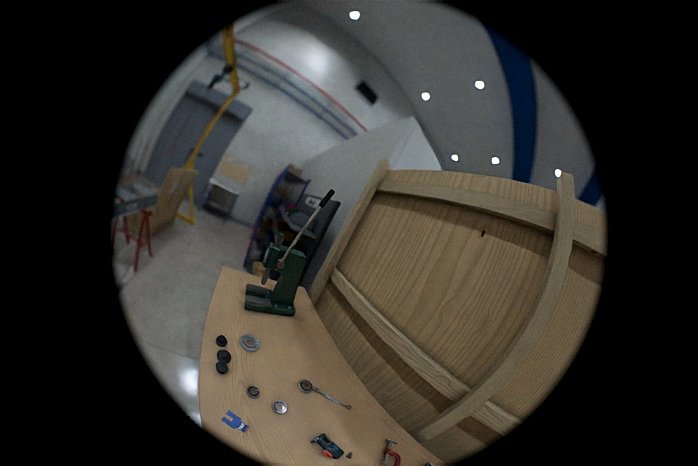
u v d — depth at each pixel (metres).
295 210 1.553
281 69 2.521
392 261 0.884
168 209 1.128
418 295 0.689
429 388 0.419
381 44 2.917
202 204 2.875
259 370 0.348
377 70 4.166
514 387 0.170
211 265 1.579
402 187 0.979
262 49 1.701
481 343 0.383
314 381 0.432
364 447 0.170
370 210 1.207
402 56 3.250
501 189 0.523
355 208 1.162
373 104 4.810
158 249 0.844
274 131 3.467
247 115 2.697
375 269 0.954
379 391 0.558
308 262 1.288
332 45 2.734
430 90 4.473
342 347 0.876
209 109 1.912
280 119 3.399
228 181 3.211
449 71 2.985
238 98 2.316
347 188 1.570
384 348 0.682
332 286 1.199
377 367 0.649
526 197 0.412
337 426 0.248
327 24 1.968
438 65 2.969
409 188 0.930
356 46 3.130
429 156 1.573
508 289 0.393
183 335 0.518
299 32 1.830
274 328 0.618
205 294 1.103
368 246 1.076
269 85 2.641
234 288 0.681
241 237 3.121
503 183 0.518
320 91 3.516
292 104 3.367
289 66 2.588
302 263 0.793
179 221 1.638
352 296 0.943
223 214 3.402
